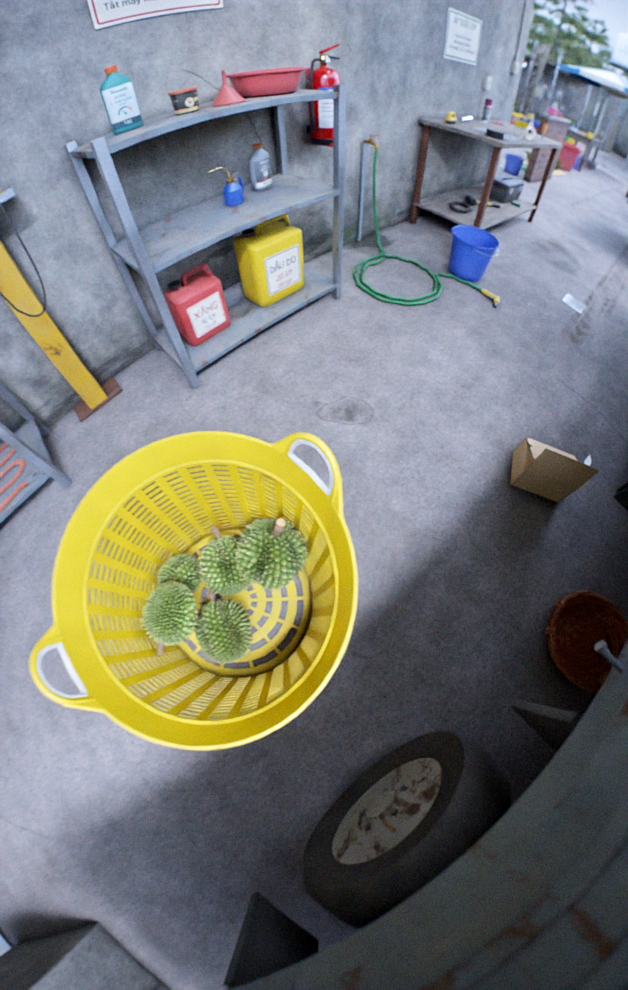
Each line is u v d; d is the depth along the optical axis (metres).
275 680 0.835
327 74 0.899
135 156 0.907
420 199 2.056
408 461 1.310
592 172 3.923
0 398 1.198
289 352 1.590
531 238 2.156
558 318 1.682
